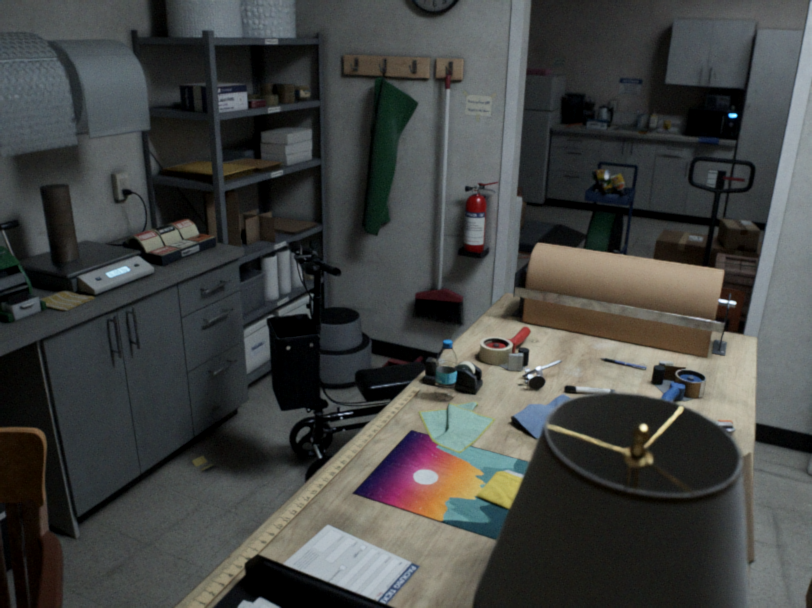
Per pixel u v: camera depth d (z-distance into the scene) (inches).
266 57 153.46
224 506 111.83
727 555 24.33
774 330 125.47
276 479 119.06
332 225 160.26
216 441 129.64
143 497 113.33
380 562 50.81
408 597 47.70
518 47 128.91
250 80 153.72
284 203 164.18
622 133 291.28
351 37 143.11
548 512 25.58
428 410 71.86
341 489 59.02
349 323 148.14
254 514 110.18
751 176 157.71
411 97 141.69
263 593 47.33
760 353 127.87
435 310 152.47
